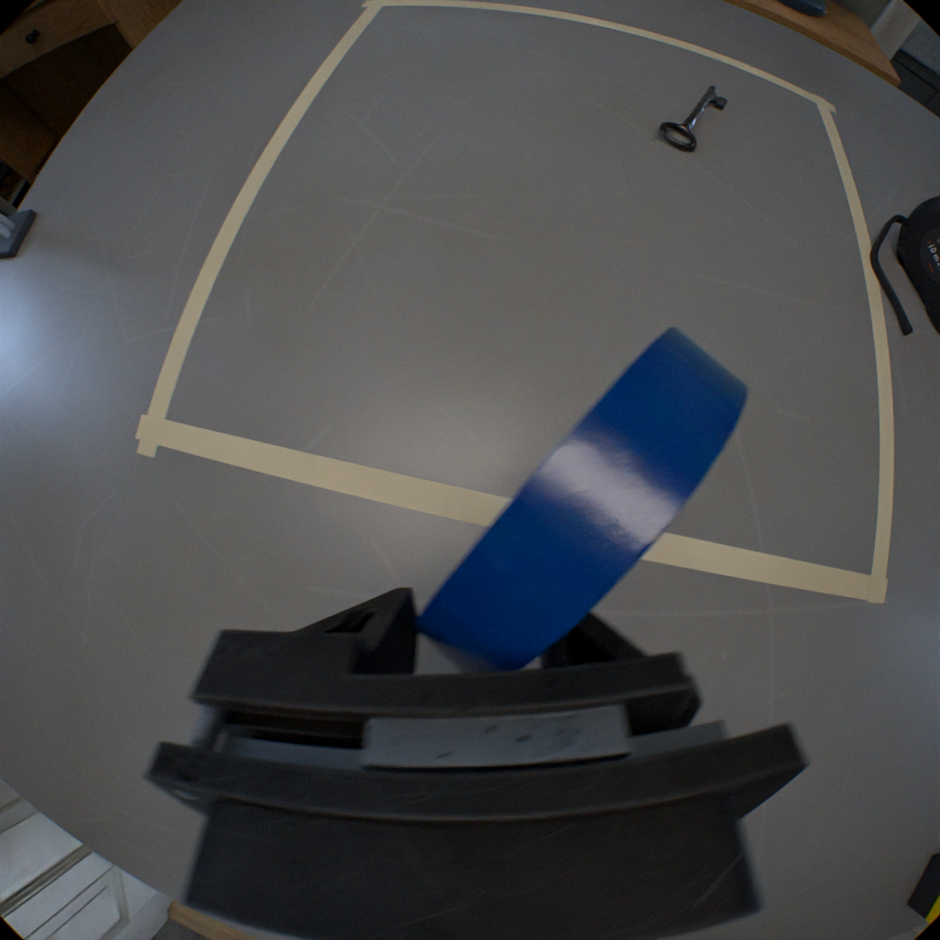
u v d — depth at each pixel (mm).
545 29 313
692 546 247
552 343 265
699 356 89
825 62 315
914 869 193
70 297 285
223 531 255
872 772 217
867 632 234
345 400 263
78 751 234
